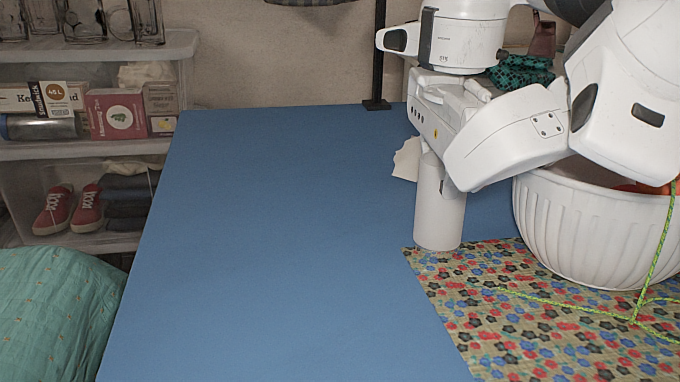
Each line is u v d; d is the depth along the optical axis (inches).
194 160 36.04
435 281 22.98
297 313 20.93
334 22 68.96
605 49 12.66
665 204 18.80
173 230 27.02
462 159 15.47
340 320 20.56
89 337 34.43
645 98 12.44
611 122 12.23
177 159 36.17
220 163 35.59
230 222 27.87
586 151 12.48
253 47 68.51
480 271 23.75
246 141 39.76
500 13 19.39
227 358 18.60
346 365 18.34
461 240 26.39
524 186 22.33
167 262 24.25
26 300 31.12
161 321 20.42
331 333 19.86
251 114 46.35
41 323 30.09
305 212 29.03
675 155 12.31
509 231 27.31
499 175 15.99
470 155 15.15
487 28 19.35
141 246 25.54
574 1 16.52
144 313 20.86
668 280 23.34
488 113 14.53
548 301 21.60
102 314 36.26
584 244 20.55
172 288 22.40
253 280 22.99
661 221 19.12
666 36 11.59
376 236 26.66
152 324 20.25
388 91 74.38
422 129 23.92
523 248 25.66
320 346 19.20
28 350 28.21
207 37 67.00
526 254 25.15
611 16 12.68
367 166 35.39
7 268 33.60
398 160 33.68
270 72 70.29
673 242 19.57
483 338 19.64
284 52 69.49
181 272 23.51
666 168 12.25
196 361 18.46
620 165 12.40
